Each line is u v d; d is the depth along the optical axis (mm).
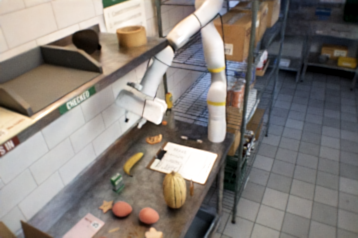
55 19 905
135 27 957
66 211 1120
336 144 2746
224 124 1411
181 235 1012
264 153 2700
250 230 1996
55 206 1061
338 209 2084
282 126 3065
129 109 1039
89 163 1228
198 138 1490
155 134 1544
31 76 738
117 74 760
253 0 1160
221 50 1197
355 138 2804
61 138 1048
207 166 1293
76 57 735
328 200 2168
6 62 704
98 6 1069
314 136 2879
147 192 1186
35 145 945
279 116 3237
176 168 1293
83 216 1097
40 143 963
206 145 1435
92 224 1057
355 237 1871
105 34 1059
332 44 3859
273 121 3157
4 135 493
